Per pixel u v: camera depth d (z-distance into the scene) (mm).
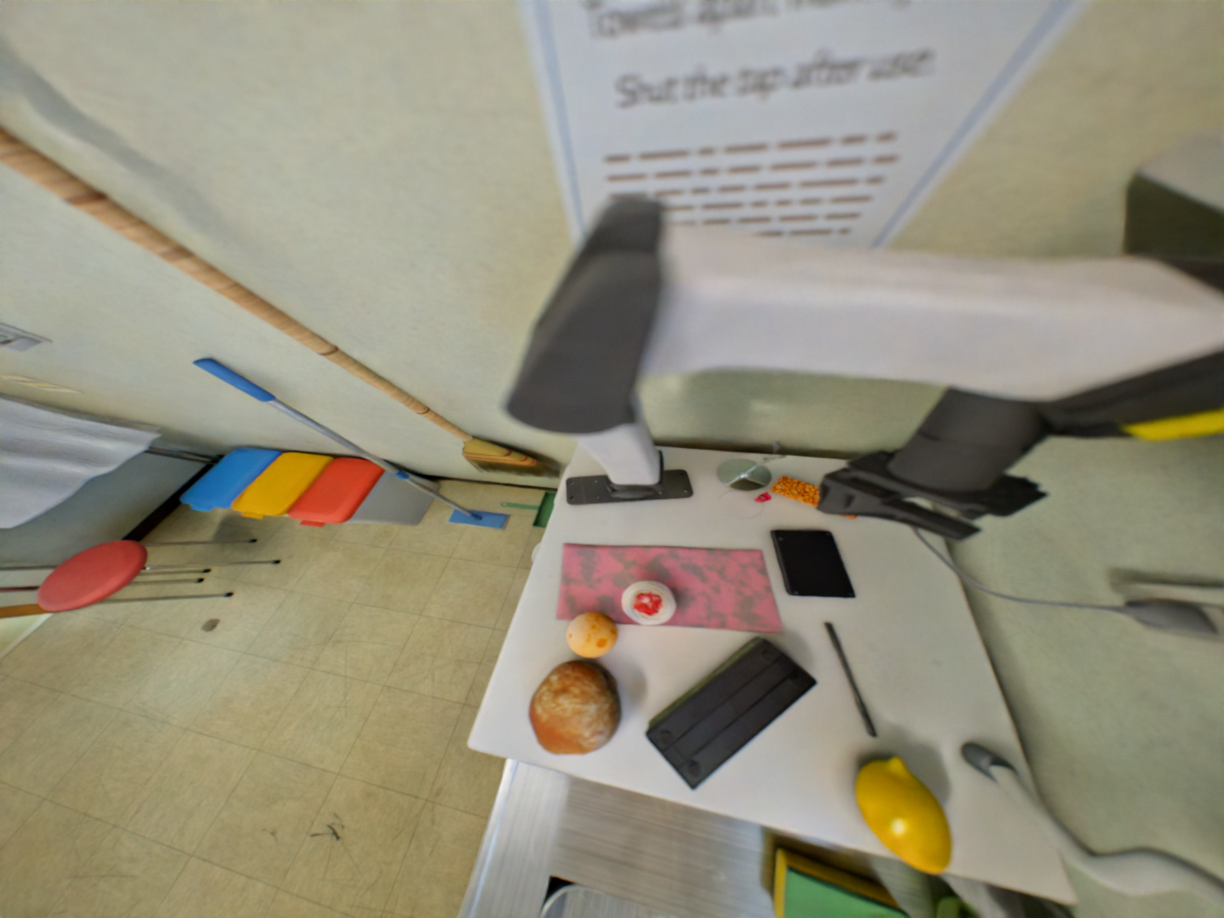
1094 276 104
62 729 1091
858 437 495
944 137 151
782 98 145
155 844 904
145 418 1040
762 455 527
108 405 924
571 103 156
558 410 153
